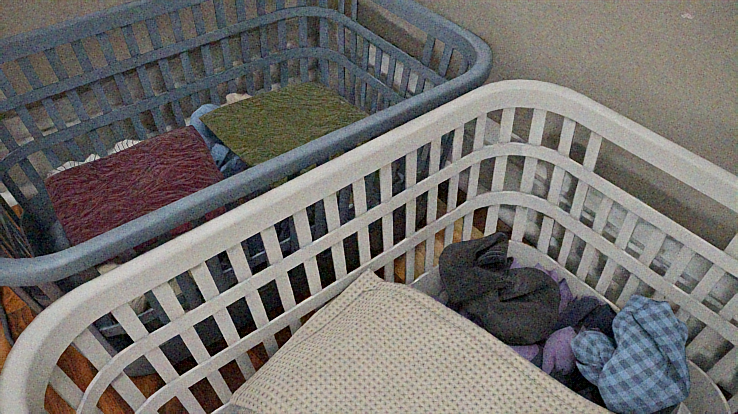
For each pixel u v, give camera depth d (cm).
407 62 85.4
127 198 73.7
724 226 63.6
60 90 81.0
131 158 79.4
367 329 58.7
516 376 54.6
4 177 79.6
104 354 48.8
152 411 54.5
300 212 56.2
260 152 79.6
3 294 79.6
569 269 82.0
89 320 46.4
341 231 60.6
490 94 65.8
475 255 63.2
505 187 87.9
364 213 61.9
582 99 64.5
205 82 93.4
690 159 57.2
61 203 74.0
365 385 54.5
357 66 95.5
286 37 109.2
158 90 98.9
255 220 52.8
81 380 70.3
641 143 60.5
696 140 62.0
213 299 54.0
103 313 47.1
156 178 76.1
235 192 54.9
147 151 80.3
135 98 97.2
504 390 53.8
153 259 48.2
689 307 62.5
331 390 53.9
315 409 52.7
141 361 66.8
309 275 60.9
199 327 68.9
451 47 77.9
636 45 62.8
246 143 81.7
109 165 78.5
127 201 73.3
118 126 88.5
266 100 88.4
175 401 68.4
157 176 76.4
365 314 60.7
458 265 63.4
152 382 70.2
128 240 50.5
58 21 84.3
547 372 60.1
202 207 53.5
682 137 63.1
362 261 65.3
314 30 112.2
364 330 58.6
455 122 64.3
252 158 79.0
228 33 92.0
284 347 60.7
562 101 65.8
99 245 49.4
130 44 84.2
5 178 79.7
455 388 54.2
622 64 65.1
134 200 73.3
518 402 53.0
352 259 81.1
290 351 59.6
